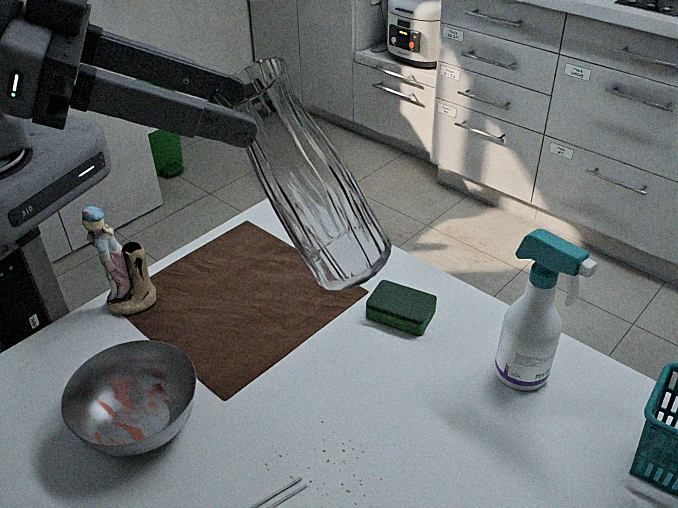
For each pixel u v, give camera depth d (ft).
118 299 3.348
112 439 2.693
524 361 2.752
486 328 3.193
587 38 6.155
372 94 9.041
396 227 7.951
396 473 2.575
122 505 2.489
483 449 2.650
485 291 7.000
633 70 5.997
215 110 1.500
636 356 6.208
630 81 6.067
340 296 3.399
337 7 8.700
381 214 8.174
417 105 8.573
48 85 1.300
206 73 1.684
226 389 2.930
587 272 2.373
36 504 2.496
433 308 3.213
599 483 2.509
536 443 2.664
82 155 3.146
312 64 9.586
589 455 2.610
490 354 3.058
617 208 6.818
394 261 3.618
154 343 2.868
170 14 9.070
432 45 8.184
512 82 6.965
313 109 10.320
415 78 8.373
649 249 6.784
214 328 3.237
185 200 8.540
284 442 2.704
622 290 6.952
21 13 1.380
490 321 3.230
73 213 7.466
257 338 3.176
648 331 6.464
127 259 3.190
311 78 9.751
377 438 2.708
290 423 2.779
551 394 2.861
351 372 2.995
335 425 2.765
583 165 6.855
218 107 1.512
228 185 8.799
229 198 8.548
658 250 6.715
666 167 6.227
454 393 2.883
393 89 8.727
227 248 3.744
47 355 3.121
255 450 2.676
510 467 2.580
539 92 6.808
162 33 9.105
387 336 3.169
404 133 8.982
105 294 3.462
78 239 7.666
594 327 6.531
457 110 7.664
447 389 2.902
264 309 3.335
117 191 7.801
